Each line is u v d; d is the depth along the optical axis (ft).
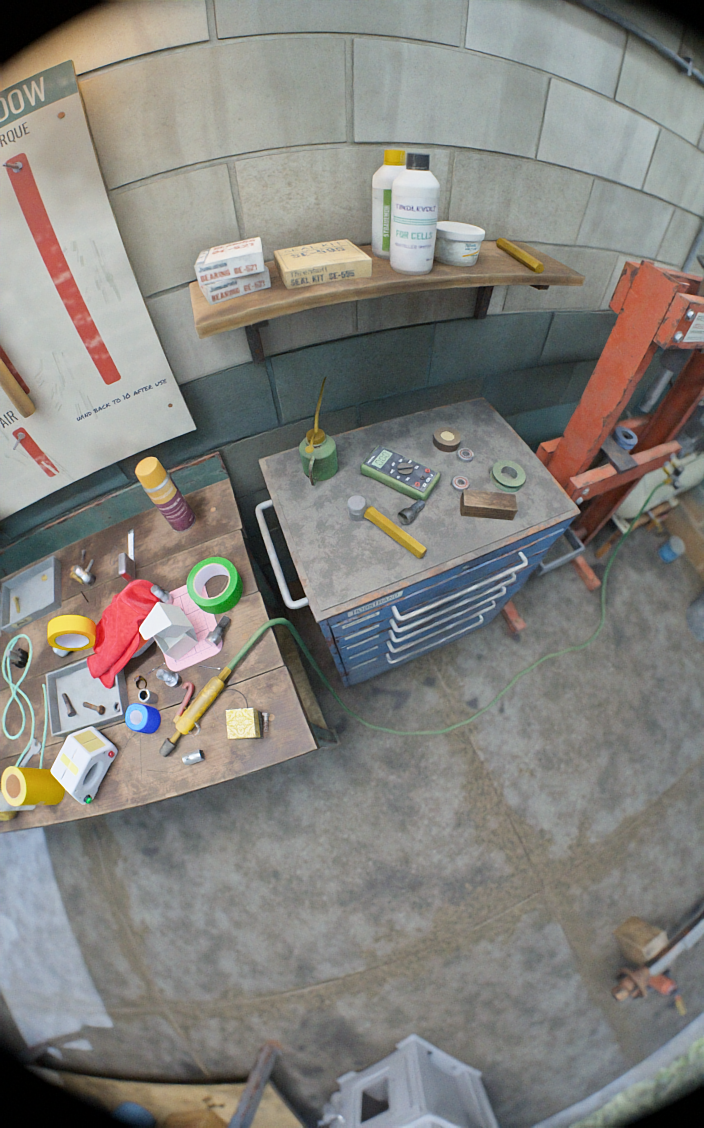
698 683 4.939
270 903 3.574
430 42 0.821
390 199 1.414
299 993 2.895
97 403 1.875
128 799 1.818
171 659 2.283
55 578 2.464
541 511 2.726
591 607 5.651
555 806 4.212
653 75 0.868
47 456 1.940
